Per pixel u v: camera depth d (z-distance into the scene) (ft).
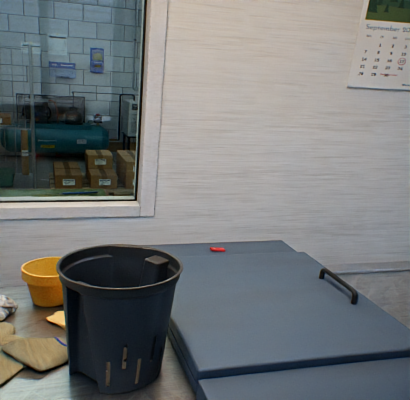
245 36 4.392
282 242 5.125
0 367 3.019
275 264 4.384
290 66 4.601
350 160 5.142
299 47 4.557
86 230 4.672
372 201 5.406
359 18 4.605
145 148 4.508
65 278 2.638
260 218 5.119
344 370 2.994
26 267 3.825
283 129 4.816
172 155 4.620
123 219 4.728
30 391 2.865
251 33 4.396
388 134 5.145
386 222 5.561
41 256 4.652
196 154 4.678
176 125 4.524
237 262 4.373
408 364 3.107
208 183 4.820
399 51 4.810
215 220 4.991
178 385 2.988
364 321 3.480
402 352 3.175
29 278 3.653
